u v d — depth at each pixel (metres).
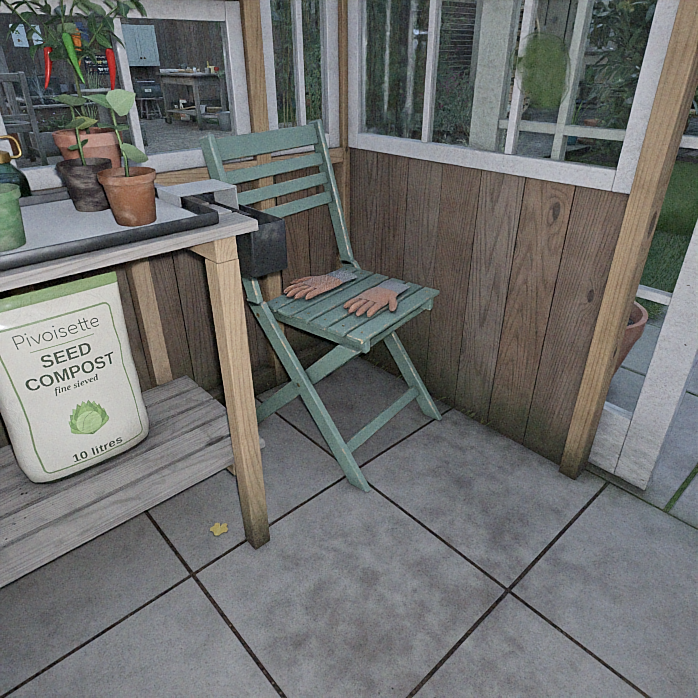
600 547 1.271
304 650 1.054
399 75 6.196
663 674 1.012
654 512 1.367
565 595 1.159
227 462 1.157
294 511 1.373
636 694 0.980
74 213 0.930
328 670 1.020
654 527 1.324
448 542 1.286
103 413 1.095
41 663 1.034
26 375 0.980
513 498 1.411
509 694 0.980
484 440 1.622
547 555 1.251
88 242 0.759
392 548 1.269
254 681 1.002
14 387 0.977
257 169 1.391
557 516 1.356
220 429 1.249
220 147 1.301
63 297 1.004
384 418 1.575
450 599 1.151
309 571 1.214
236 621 1.108
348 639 1.073
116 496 1.061
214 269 0.918
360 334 1.266
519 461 1.538
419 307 1.545
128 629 1.093
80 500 1.052
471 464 1.528
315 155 1.552
